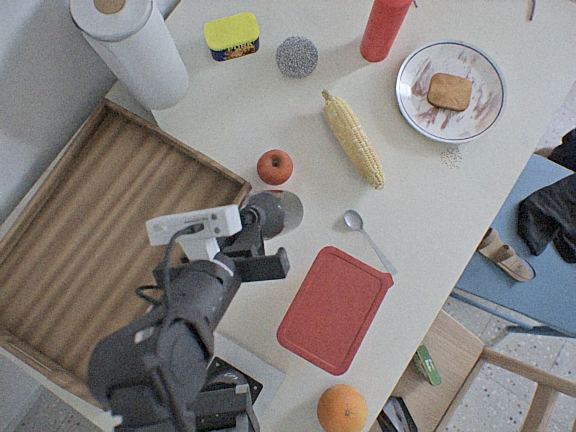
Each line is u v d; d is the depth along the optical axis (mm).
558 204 1030
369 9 798
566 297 1004
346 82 772
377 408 675
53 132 729
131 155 736
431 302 704
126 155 736
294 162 745
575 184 1035
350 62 779
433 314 701
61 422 1364
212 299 372
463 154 750
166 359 297
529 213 1013
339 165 744
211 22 736
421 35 790
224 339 675
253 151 748
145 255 706
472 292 1004
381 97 767
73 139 749
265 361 674
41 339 681
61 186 725
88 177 729
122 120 747
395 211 731
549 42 789
